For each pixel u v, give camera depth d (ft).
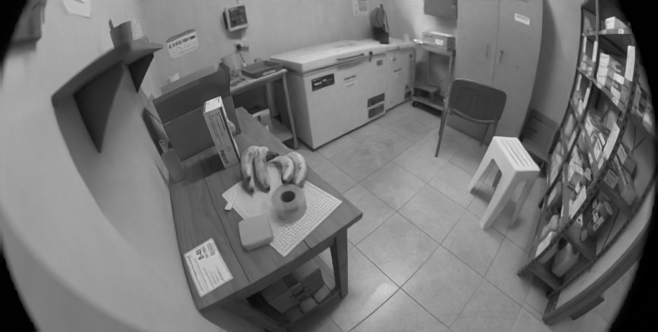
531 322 1.771
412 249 4.008
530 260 2.508
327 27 7.758
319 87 5.926
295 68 5.618
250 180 2.173
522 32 3.431
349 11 7.909
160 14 4.048
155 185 1.901
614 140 0.676
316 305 2.913
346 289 3.210
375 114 7.968
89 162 0.718
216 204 2.090
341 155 6.719
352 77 6.491
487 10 4.025
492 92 3.957
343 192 5.525
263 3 5.869
